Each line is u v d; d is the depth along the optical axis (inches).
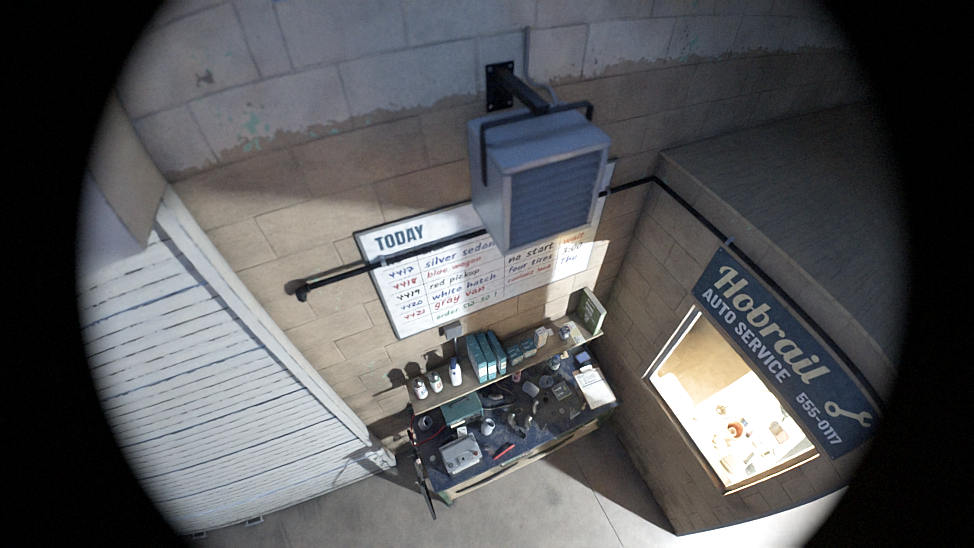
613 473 122.18
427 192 53.80
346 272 56.27
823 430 51.98
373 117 42.80
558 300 95.12
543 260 78.18
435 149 49.39
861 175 66.02
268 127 38.30
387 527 111.45
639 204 79.59
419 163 49.87
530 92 40.12
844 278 48.10
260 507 107.07
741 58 60.89
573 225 47.81
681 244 73.19
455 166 52.67
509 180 37.51
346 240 53.69
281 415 75.65
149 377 53.00
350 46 36.34
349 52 36.71
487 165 40.41
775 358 58.76
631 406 113.18
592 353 128.26
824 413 51.39
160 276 43.14
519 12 40.98
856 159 70.10
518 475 122.59
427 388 89.33
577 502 116.43
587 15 44.45
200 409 63.68
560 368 113.23
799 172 65.62
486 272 72.68
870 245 52.56
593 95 53.91
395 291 65.29
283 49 33.76
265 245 48.31
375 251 56.82
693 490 92.93
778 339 57.29
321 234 51.09
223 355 57.18
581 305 99.42
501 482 121.14
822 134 76.46
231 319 53.11
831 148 72.43
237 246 46.47
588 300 94.65
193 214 40.80
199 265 42.11
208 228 42.89
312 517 112.36
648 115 61.56
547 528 111.44
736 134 74.38
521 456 117.03
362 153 45.40
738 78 64.18
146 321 46.23
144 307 44.59
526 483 120.82
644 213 80.85
